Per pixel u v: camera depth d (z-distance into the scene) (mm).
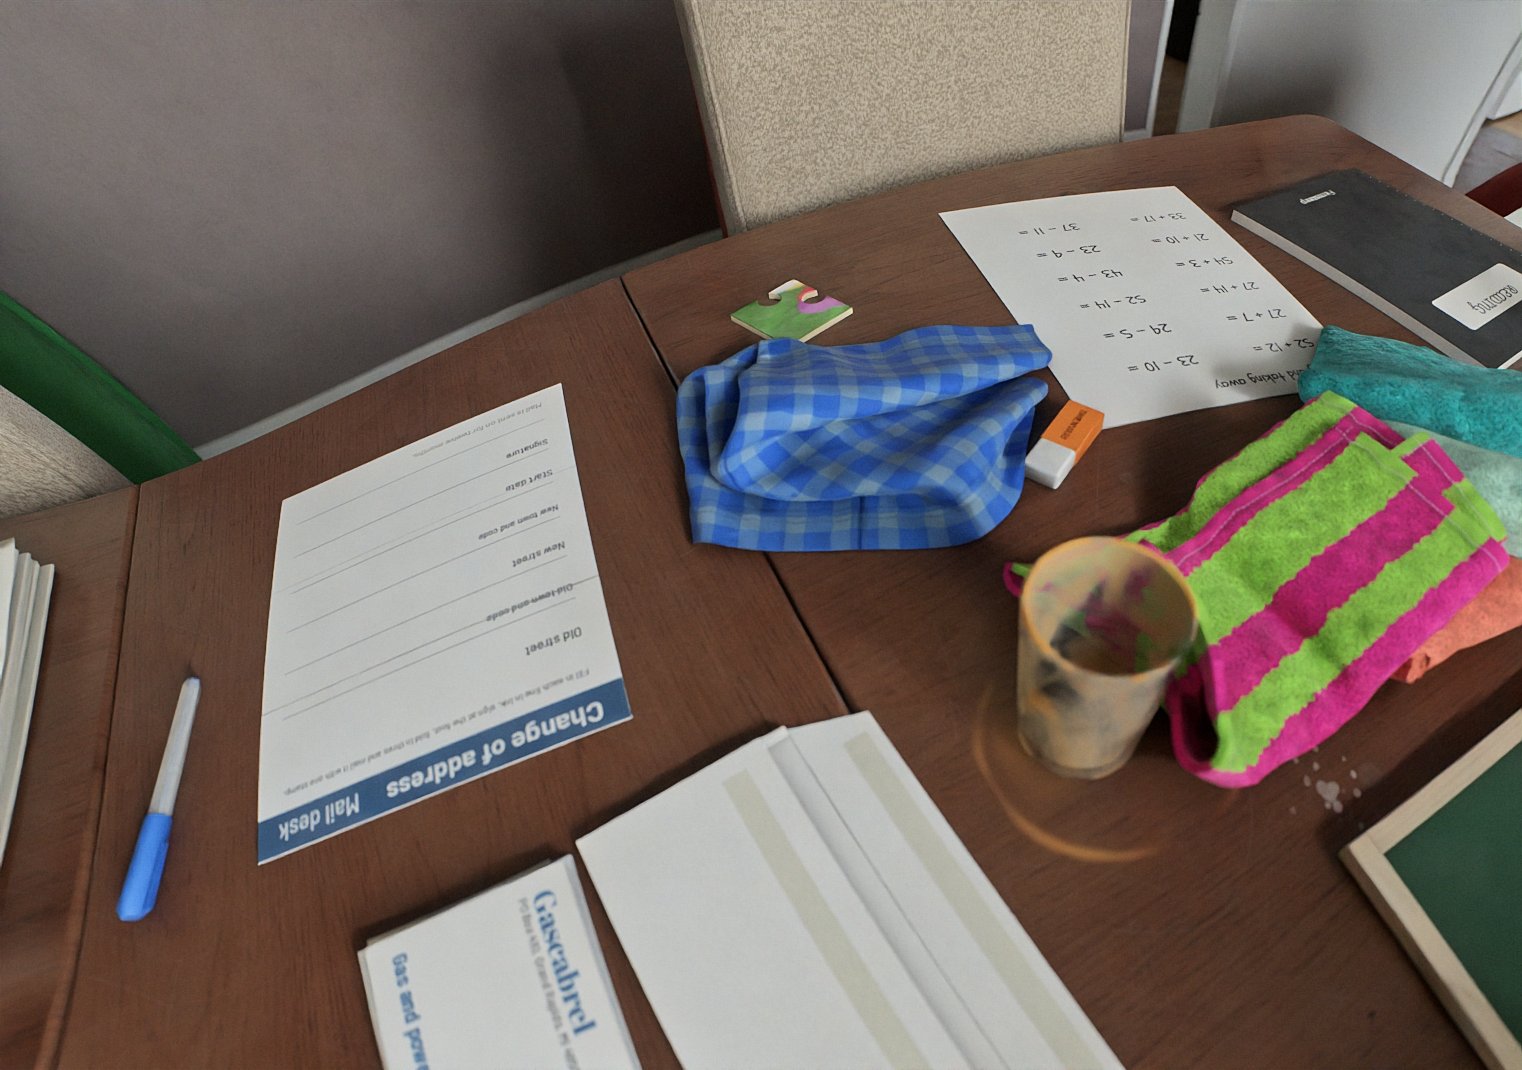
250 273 1350
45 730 392
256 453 509
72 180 1187
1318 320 530
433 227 1460
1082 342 511
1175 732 322
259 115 1204
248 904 338
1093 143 787
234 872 346
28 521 481
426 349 1648
